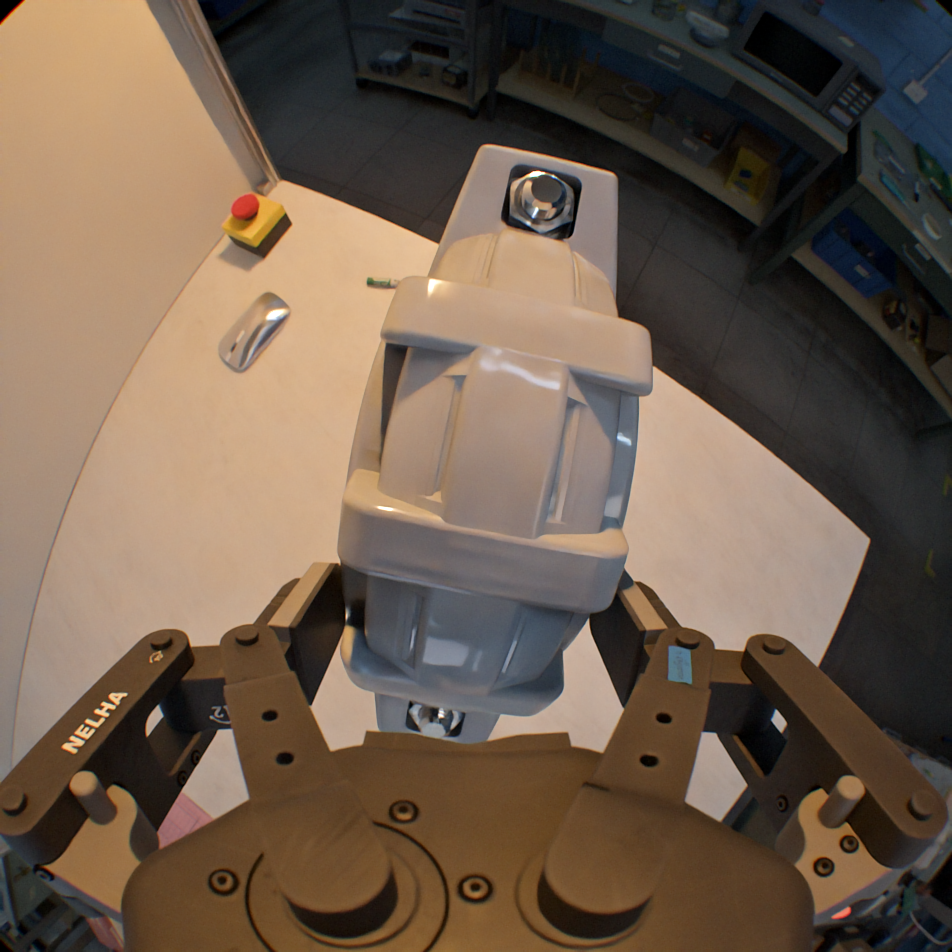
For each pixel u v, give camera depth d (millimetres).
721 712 77
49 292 329
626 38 923
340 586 124
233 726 51
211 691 73
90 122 242
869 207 876
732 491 550
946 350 1136
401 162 1571
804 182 1070
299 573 522
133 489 521
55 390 410
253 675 69
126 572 510
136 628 503
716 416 558
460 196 120
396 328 89
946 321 1161
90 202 313
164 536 518
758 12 631
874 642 1455
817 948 496
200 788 484
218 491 527
